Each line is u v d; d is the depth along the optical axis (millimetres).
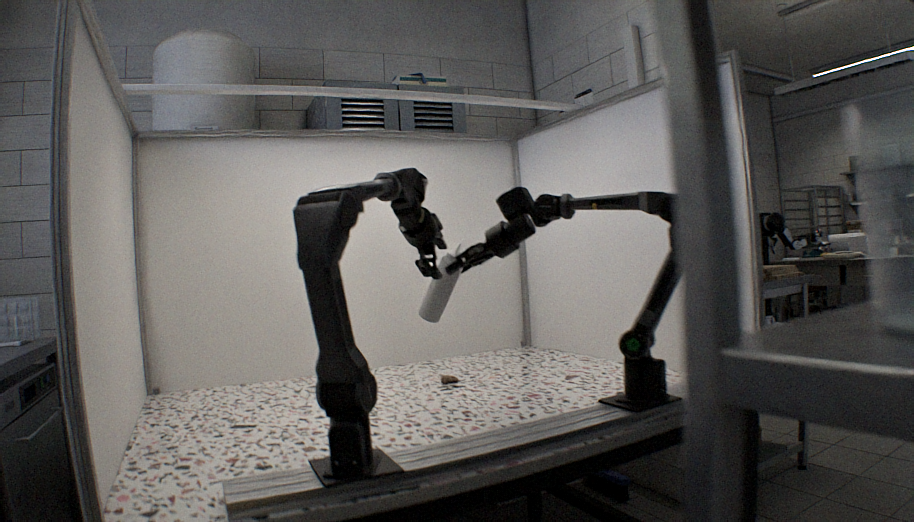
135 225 1599
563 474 998
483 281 2146
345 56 2610
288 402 1480
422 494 865
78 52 786
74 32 673
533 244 2161
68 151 663
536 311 2166
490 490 930
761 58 5123
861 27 4177
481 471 921
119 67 2170
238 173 1766
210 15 2346
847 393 247
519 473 945
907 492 1845
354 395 850
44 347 1509
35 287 2001
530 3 3016
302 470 878
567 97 2777
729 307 332
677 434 1132
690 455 345
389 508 840
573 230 1933
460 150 2126
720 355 325
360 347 1926
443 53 2832
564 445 1003
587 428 1028
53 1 2042
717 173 332
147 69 2223
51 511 1333
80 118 824
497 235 1273
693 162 335
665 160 1531
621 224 1713
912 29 4117
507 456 951
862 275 3125
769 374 292
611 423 1054
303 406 1431
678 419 1121
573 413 1119
